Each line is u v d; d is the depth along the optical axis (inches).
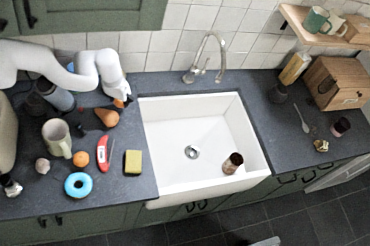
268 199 85.19
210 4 42.34
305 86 62.16
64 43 41.64
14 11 21.18
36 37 38.97
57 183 38.47
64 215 43.59
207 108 59.31
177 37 47.02
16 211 35.00
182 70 55.38
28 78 45.78
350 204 91.28
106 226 59.57
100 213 48.61
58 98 38.31
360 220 88.74
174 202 49.19
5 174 33.31
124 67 50.30
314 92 60.08
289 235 80.33
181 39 47.73
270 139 51.50
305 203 87.40
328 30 40.28
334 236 83.33
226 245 74.87
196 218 77.07
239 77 58.17
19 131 40.99
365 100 60.37
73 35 40.81
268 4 44.84
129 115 47.17
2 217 34.08
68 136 38.56
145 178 42.08
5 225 42.70
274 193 74.69
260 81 59.12
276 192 74.18
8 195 35.46
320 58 57.07
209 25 46.32
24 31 23.26
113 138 44.28
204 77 55.76
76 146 42.09
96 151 42.46
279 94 54.25
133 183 41.23
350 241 83.59
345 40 44.31
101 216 50.69
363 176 99.50
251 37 51.40
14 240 53.72
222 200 64.80
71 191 37.15
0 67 26.71
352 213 89.50
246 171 56.66
